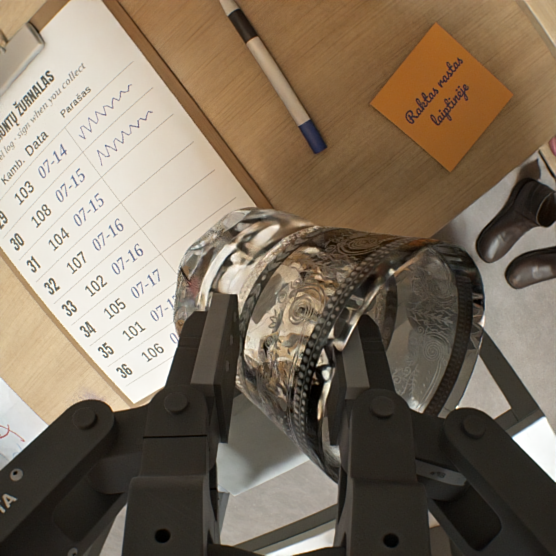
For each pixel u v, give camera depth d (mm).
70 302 340
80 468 68
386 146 283
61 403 391
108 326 346
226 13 249
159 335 345
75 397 385
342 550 58
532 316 1286
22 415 403
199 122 282
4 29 260
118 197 304
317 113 278
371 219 303
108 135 287
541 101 260
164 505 57
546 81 254
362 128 279
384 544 57
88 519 75
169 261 320
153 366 358
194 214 305
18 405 398
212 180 295
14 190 306
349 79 268
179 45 265
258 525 1749
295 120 273
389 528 55
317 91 272
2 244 325
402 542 53
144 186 300
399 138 280
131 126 284
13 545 54
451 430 76
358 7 249
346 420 86
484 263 1232
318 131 282
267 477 1185
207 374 90
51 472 65
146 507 57
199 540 53
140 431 80
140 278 327
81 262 326
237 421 1109
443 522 79
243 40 256
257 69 269
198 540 53
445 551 433
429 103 268
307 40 260
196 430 76
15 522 55
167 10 256
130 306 337
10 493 59
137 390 369
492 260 1174
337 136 283
